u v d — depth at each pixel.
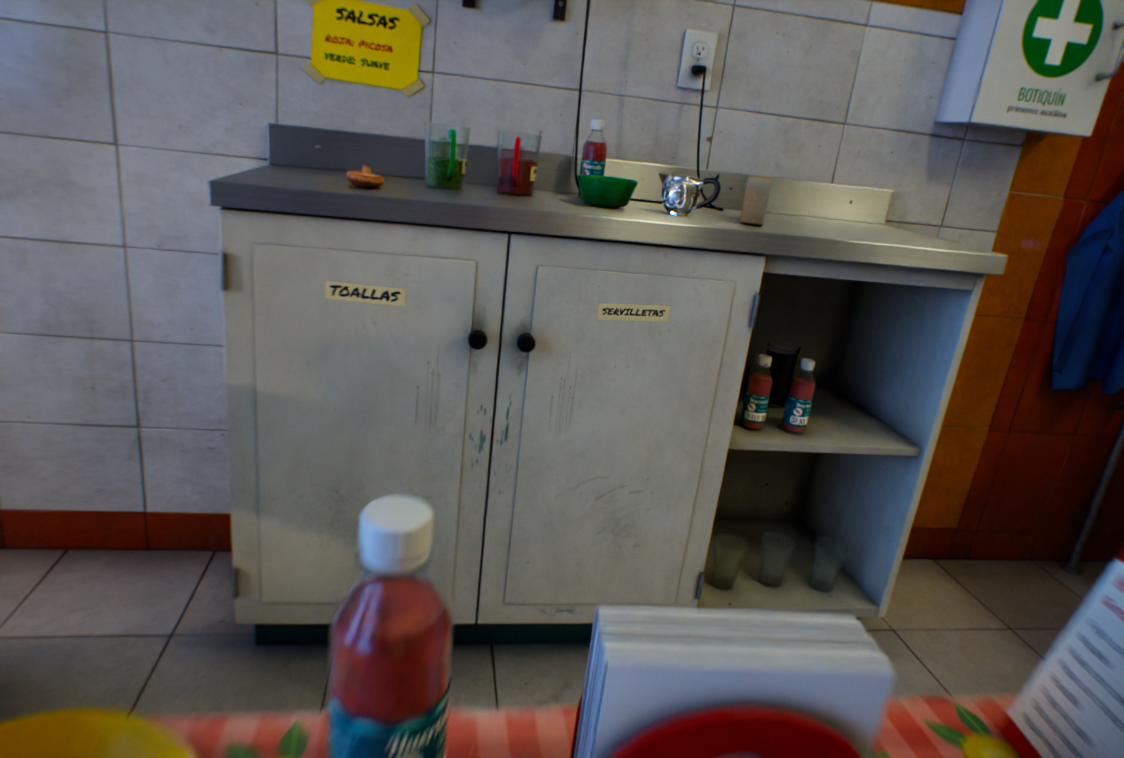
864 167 1.675
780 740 0.280
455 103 1.502
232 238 1.136
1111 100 1.710
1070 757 0.372
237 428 1.238
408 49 1.454
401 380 1.250
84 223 1.473
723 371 1.337
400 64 1.460
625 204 1.343
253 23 1.401
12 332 1.521
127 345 1.564
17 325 1.518
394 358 1.236
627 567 1.445
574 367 1.289
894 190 1.704
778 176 1.652
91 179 1.449
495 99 1.511
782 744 0.281
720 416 1.367
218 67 1.417
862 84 1.611
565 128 1.550
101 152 1.436
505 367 1.273
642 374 1.313
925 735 0.406
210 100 1.434
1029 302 1.859
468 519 1.360
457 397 1.275
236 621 1.359
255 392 1.222
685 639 0.290
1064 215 1.790
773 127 1.614
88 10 1.356
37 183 1.437
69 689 1.308
